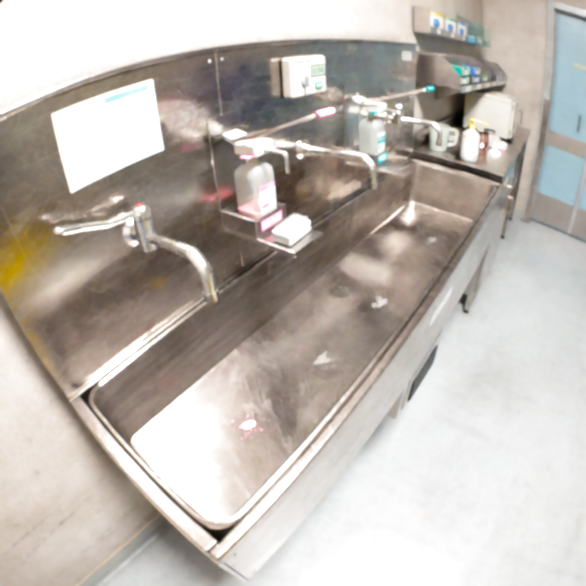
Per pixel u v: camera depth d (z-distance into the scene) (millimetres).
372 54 1104
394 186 1575
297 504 643
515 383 1717
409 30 1388
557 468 1300
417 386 1184
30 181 469
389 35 1277
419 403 1691
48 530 757
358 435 792
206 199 819
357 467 1461
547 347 1881
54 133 470
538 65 2168
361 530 1237
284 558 1159
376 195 1460
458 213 1653
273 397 942
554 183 2757
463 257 1039
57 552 795
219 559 450
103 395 727
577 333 1939
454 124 2261
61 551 810
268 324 1152
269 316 1160
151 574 1067
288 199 1062
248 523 496
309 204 1155
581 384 1639
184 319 871
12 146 415
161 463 789
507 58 2313
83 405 664
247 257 1013
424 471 1414
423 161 1653
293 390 957
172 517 497
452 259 1031
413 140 1770
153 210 712
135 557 1116
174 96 634
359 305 1202
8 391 604
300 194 1098
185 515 502
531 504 1198
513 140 2138
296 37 908
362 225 1453
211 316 944
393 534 1209
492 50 2352
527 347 1899
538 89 2301
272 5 783
